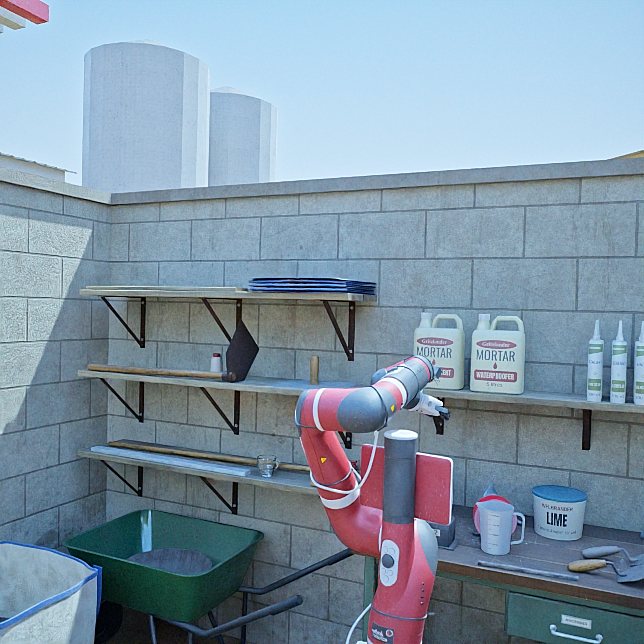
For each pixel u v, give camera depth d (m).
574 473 2.473
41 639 2.176
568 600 1.907
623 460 2.399
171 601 2.564
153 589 2.588
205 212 3.187
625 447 2.396
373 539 1.627
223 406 3.156
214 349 3.174
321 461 1.586
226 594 2.774
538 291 2.522
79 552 2.722
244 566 2.852
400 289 2.763
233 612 3.148
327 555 2.926
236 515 3.132
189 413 3.244
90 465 3.372
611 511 2.419
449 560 2.039
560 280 2.487
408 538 1.532
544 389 2.517
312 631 2.964
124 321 3.417
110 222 3.446
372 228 2.814
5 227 2.849
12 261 2.889
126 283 3.408
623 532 2.339
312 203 2.936
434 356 2.481
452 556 2.073
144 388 3.365
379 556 1.640
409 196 2.740
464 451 2.654
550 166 2.468
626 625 1.836
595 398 2.234
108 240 3.438
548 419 2.512
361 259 2.837
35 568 2.660
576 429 2.468
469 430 2.644
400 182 2.725
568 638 1.904
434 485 1.524
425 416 2.723
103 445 3.249
